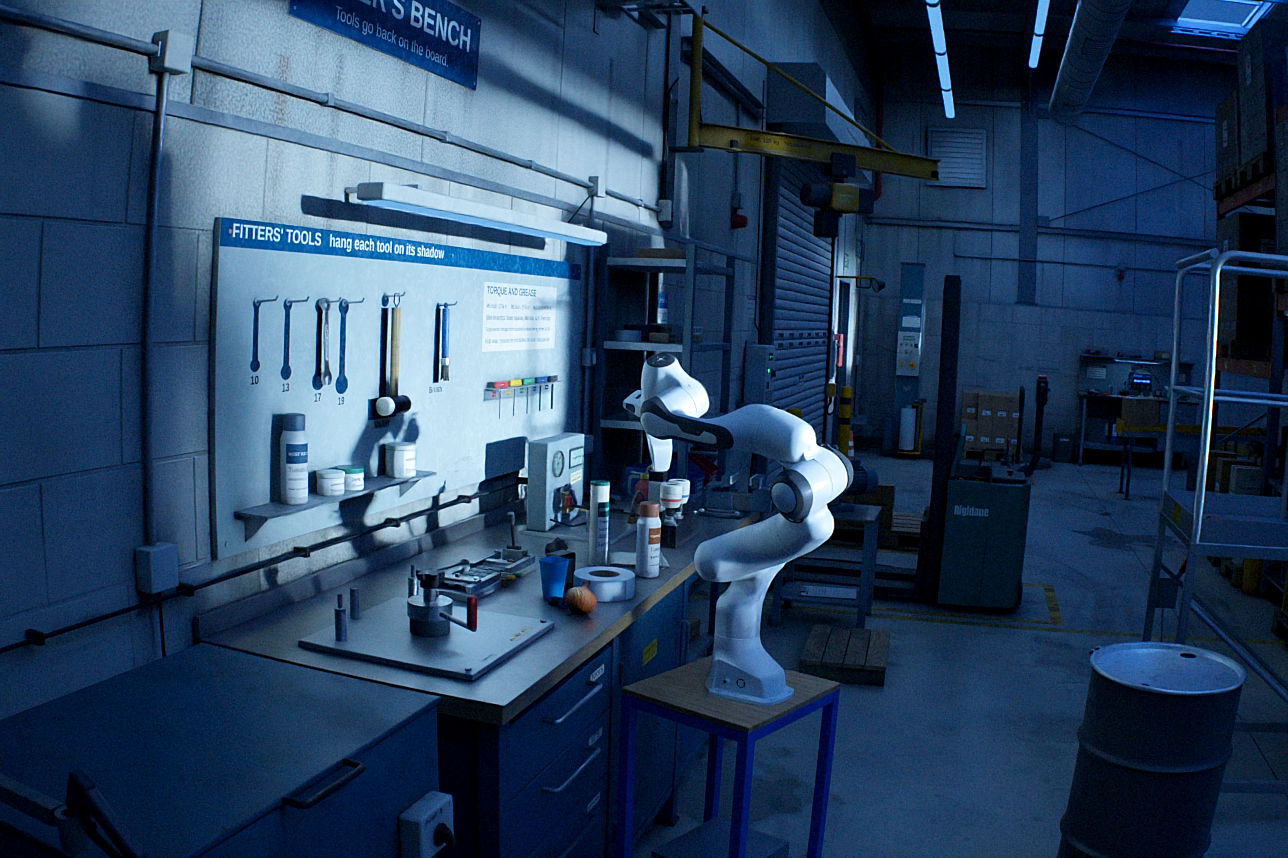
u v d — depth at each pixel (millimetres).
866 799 3479
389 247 2775
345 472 2552
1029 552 7622
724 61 6148
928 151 13660
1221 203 7727
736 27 6388
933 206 13777
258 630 2212
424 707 1718
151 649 1987
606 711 2569
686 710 2429
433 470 3109
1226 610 5891
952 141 13565
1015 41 12752
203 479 2142
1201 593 6334
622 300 4697
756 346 7090
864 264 13935
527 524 3411
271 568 2396
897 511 9245
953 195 13682
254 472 2284
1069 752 3838
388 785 1610
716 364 6421
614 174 4476
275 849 1308
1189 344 12876
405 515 3008
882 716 4291
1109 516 9227
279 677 1788
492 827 1974
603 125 4303
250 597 2290
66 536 1748
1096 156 13041
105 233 1794
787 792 3541
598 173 4293
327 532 2624
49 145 1621
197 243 2065
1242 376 12675
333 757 1474
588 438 4282
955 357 5921
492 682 2014
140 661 1952
